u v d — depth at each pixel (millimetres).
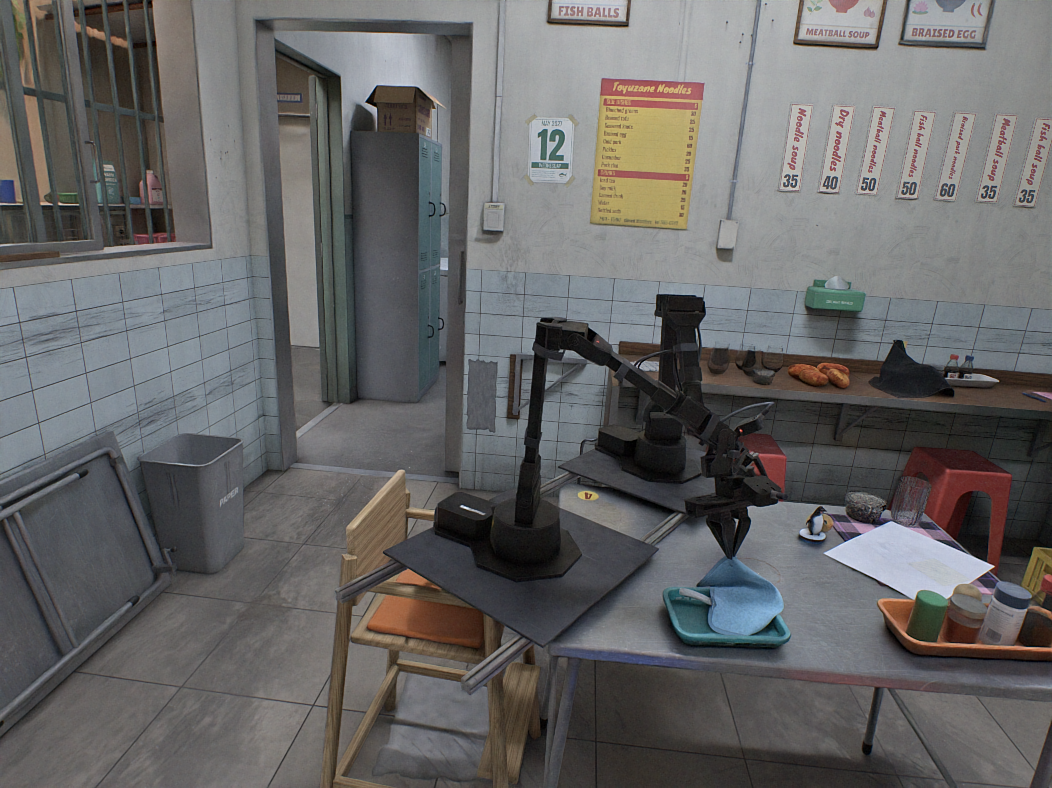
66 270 1806
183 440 2358
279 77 4981
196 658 1839
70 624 1759
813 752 1631
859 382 2516
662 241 2627
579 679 1851
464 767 1534
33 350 1716
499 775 1192
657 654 943
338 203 3840
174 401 2360
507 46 2466
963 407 2287
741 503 1028
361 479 3099
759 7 2324
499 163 2601
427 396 4494
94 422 1964
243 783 1453
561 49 2449
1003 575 2538
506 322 2799
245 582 2219
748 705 1784
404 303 4132
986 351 2623
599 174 2570
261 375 2998
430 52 5497
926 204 2479
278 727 1617
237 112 2612
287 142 5233
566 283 2720
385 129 3971
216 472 2167
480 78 2511
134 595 2004
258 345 2953
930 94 2363
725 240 2562
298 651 1897
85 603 1819
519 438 2958
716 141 2491
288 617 2048
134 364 2126
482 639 1200
